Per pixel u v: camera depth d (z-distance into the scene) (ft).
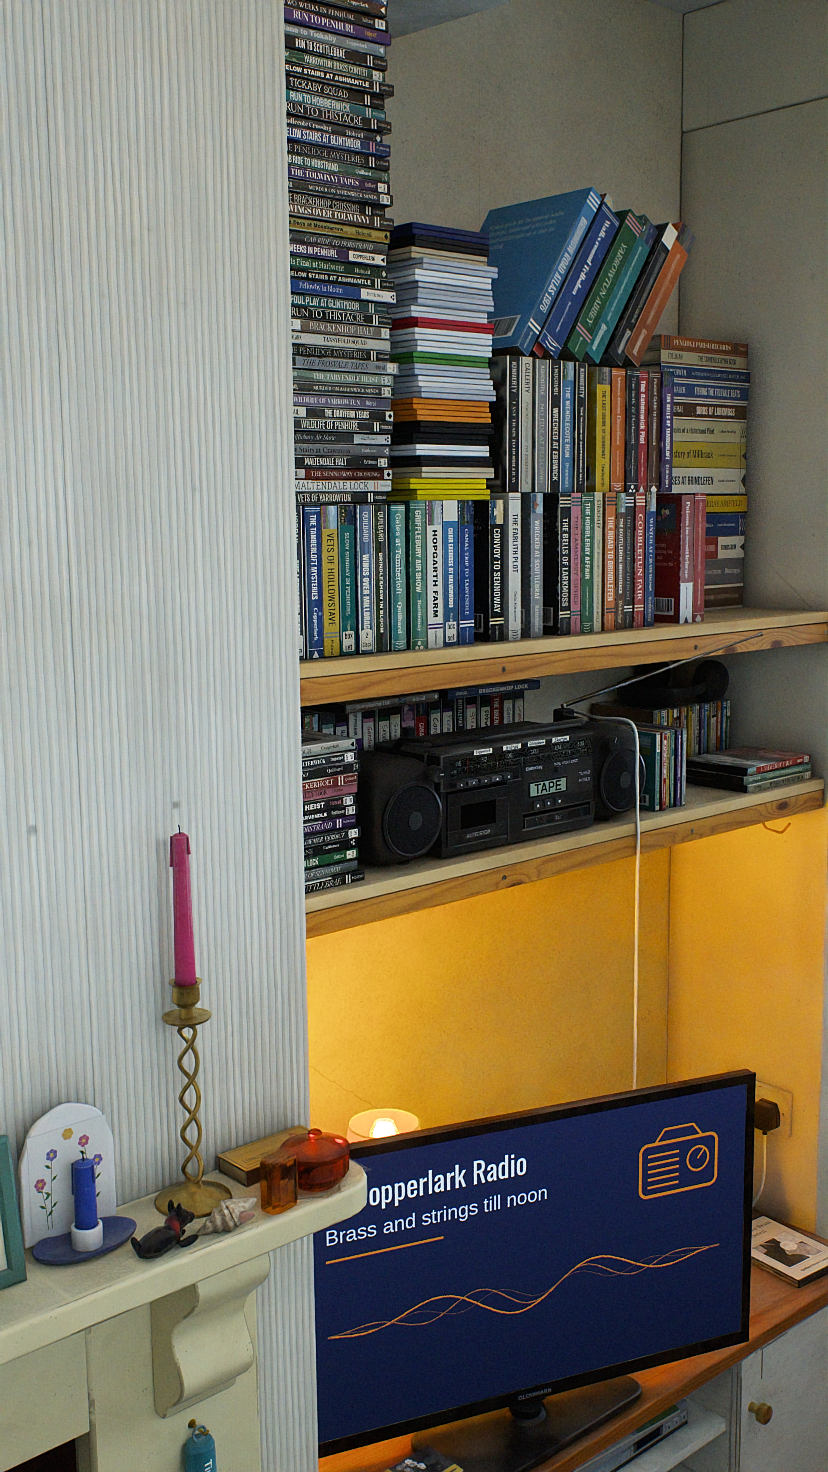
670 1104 6.847
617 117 8.147
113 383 4.545
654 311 7.001
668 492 7.913
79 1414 4.744
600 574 6.928
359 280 5.783
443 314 6.141
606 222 6.697
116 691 4.671
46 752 4.529
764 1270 8.241
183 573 4.789
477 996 8.165
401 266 6.077
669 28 8.353
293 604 5.102
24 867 4.522
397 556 6.054
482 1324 6.612
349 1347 6.362
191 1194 4.849
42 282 4.352
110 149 4.452
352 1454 6.683
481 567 6.457
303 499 5.723
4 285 4.275
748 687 8.588
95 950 4.723
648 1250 6.916
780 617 7.797
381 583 6.027
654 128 8.361
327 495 5.803
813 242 7.941
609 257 6.737
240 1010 5.141
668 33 8.352
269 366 4.927
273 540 5.016
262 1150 5.139
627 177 8.255
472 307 6.186
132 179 4.512
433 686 6.173
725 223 8.350
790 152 7.986
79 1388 4.733
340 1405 6.385
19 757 4.470
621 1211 6.824
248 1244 4.691
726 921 8.902
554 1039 8.645
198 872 4.958
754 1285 8.085
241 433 4.881
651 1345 7.003
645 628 7.126
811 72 7.837
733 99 8.219
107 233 4.476
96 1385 4.772
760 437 8.334
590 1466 7.088
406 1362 6.485
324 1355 6.319
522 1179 6.587
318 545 5.778
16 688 4.439
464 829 6.496
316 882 5.940
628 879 8.945
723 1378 7.652
